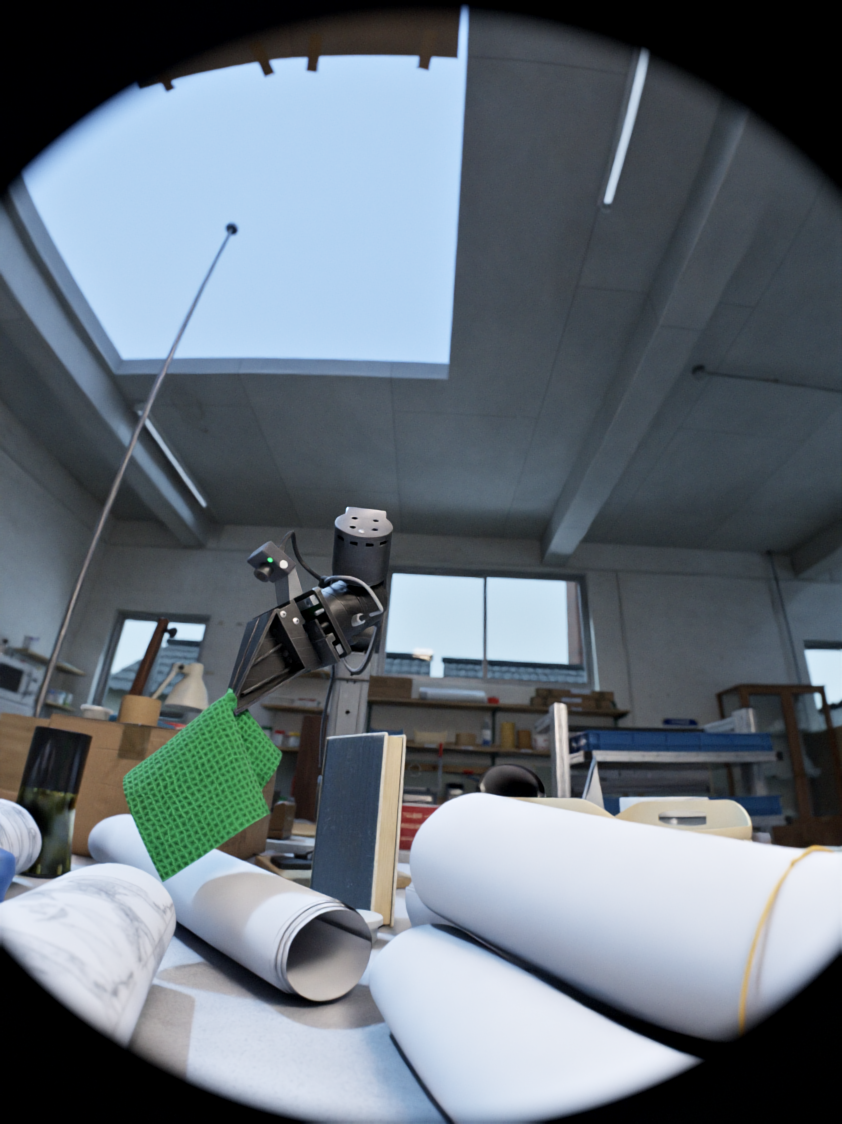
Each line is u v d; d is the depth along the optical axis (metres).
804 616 4.150
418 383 2.853
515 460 3.447
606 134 1.616
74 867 0.553
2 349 2.636
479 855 0.243
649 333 2.218
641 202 1.838
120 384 2.931
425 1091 0.180
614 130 1.598
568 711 3.586
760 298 2.159
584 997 0.254
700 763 1.412
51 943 0.133
